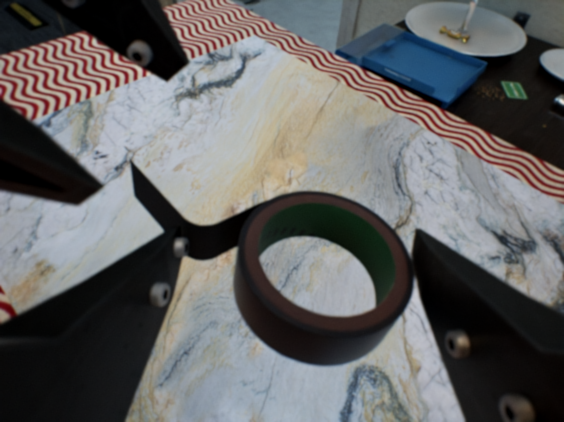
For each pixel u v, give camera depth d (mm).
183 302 370
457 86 700
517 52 844
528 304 83
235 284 122
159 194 129
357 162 511
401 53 771
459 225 448
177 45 108
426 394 326
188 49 692
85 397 81
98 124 539
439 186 489
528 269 413
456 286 96
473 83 751
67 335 74
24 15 2561
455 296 97
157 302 105
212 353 340
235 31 745
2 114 66
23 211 433
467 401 95
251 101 591
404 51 777
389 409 317
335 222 141
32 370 67
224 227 127
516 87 748
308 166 502
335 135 546
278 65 664
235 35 735
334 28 2681
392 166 509
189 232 124
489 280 93
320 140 538
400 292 115
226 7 815
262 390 322
